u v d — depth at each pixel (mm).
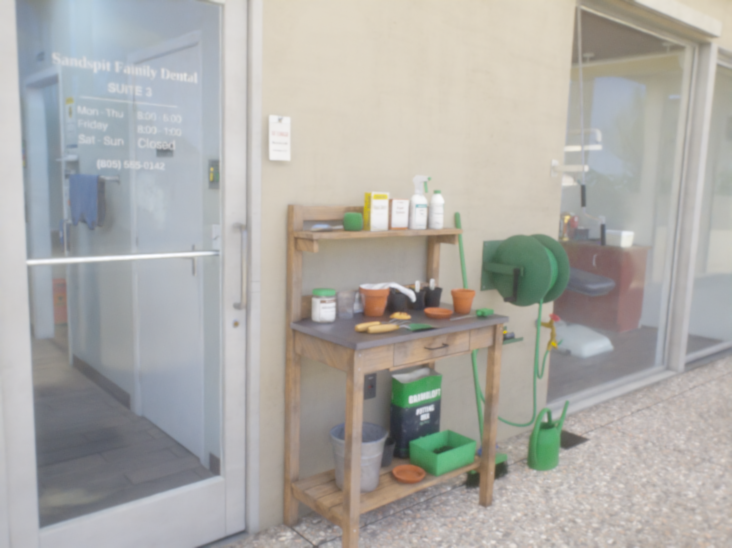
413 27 2776
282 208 2462
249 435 2503
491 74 3144
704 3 4504
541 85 3415
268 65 2345
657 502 2933
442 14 2878
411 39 2778
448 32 2917
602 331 6473
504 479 3116
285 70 2393
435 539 2568
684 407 4248
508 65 3219
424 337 2400
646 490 3048
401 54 2752
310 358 2439
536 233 3557
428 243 2981
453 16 2925
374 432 2647
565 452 3459
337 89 2558
